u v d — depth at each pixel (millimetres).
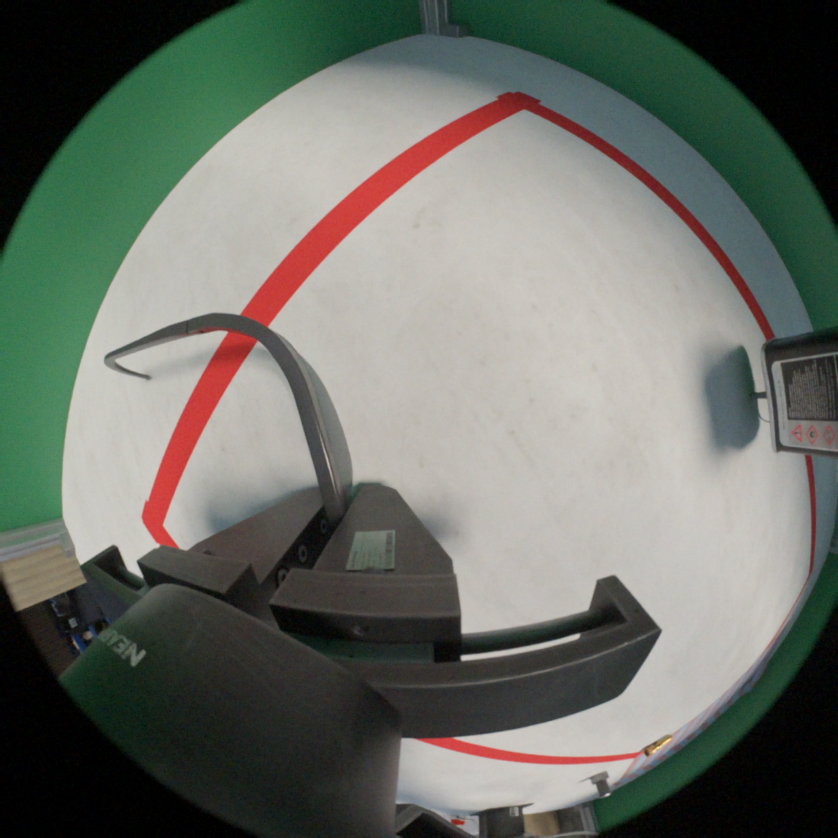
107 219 106
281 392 144
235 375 147
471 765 137
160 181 135
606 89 126
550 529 136
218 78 76
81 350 161
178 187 156
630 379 133
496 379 138
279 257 145
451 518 139
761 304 120
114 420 157
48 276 67
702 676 119
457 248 139
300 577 52
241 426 146
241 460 146
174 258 152
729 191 118
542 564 136
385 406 141
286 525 89
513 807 124
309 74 145
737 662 110
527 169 136
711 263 126
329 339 143
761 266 118
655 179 128
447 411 139
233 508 147
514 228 137
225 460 147
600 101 128
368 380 141
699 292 128
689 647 124
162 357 152
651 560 131
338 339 142
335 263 143
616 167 131
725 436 127
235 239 148
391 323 141
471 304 138
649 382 132
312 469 143
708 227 124
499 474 137
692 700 116
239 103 127
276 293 145
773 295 117
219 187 151
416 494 140
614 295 133
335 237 143
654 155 127
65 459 171
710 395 128
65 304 109
